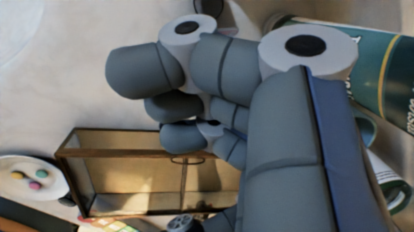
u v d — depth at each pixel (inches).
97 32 7.41
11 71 7.92
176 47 2.65
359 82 4.01
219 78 2.55
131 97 3.03
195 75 2.76
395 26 5.33
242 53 2.30
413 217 13.67
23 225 16.48
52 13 6.93
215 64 2.48
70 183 9.36
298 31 2.28
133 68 2.74
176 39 2.71
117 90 2.93
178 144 4.57
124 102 9.29
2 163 10.10
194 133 4.61
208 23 2.86
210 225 4.39
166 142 4.60
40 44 7.46
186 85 3.21
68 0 6.72
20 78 8.07
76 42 7.52
